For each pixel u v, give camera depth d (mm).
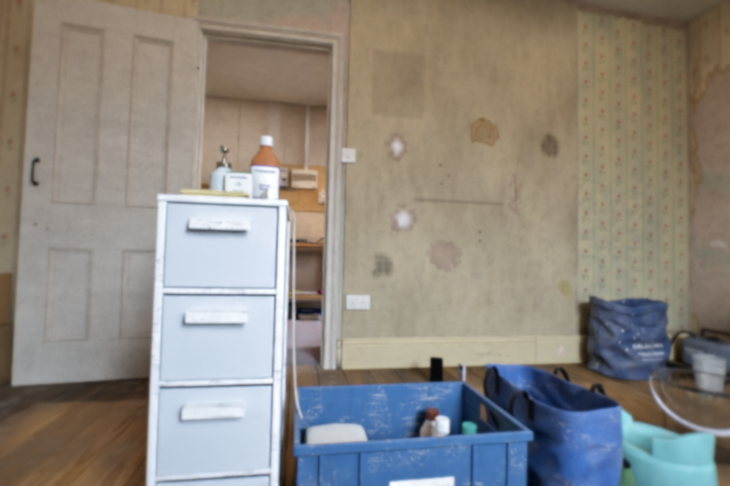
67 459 1213
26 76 2070
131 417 1538
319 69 3715
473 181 2488
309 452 806
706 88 2698
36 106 1889
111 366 1960
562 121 2616
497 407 1044
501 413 1012
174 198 783
